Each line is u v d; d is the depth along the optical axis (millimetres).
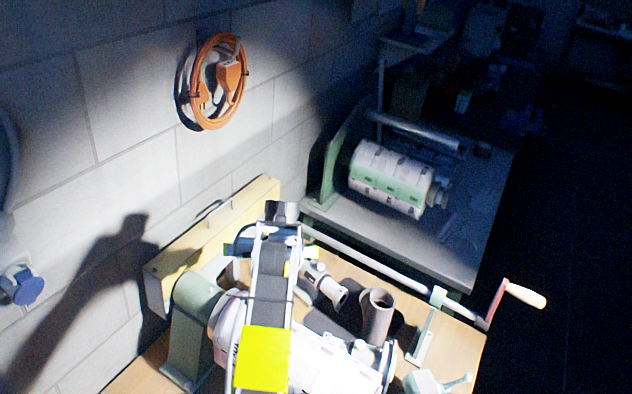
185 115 933
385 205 1700
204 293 946
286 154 1439
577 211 3508
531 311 2558
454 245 1540
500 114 2545
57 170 702
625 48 5882
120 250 897
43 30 603
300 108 1413
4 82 581
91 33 671
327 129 1684
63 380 876
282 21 1141
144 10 744
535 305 913
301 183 1639
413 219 1646
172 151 936
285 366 528
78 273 817
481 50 3383
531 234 3181
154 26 776
